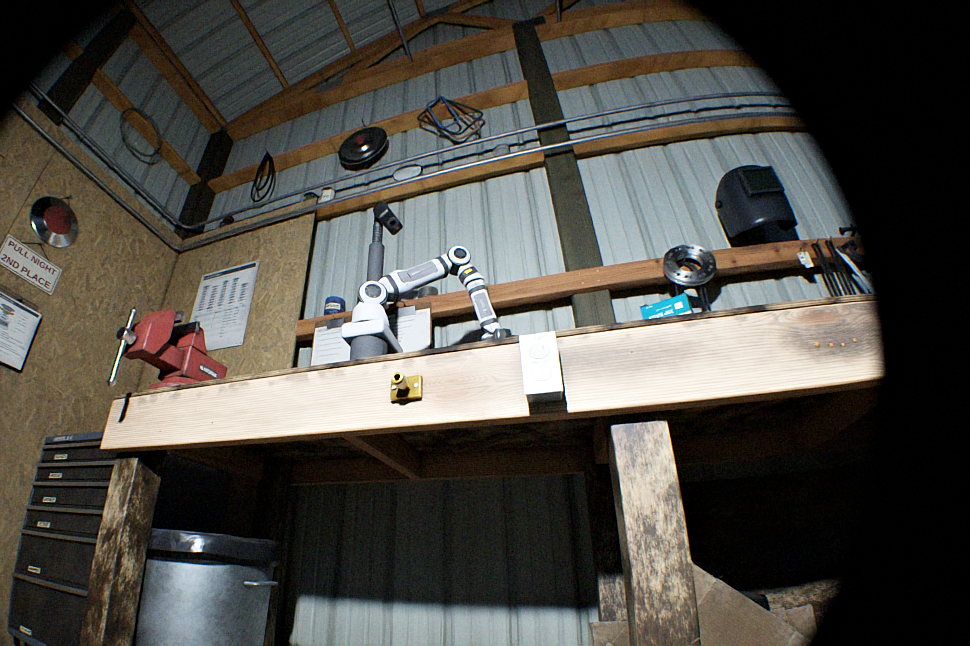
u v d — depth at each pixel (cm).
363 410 79.6
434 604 145.8
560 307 173.3
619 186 186.2
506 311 181.1
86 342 197.4
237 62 295.1
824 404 93.6
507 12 275.6
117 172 233.8
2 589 143.2
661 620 54.6
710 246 161.5
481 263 195.3
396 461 125.3
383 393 79.6
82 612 122.4
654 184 180.3
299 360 209.9
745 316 62.3
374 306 110.6
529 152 186.9
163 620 94.9
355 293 216.3
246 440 87.3
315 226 246.0
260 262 228.6
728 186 142.9
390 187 208.9
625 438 65.8
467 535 151.5
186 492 154.0
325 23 288.9
